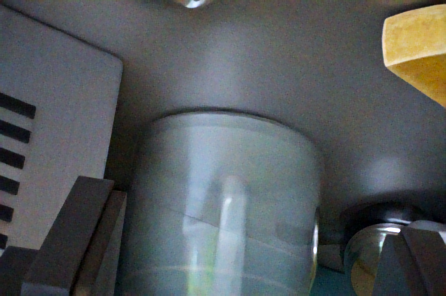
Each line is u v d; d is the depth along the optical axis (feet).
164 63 1.805
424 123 1.900
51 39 1.715
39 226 1.593
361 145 2.011
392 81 1.774
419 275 0.419
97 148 1.704
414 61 1.524
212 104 1.925
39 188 1.614
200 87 1.870
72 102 1.702
